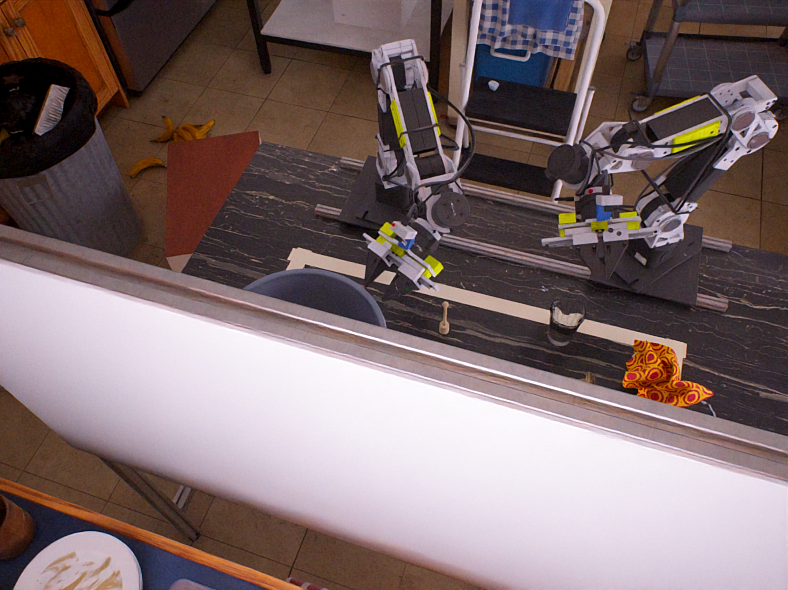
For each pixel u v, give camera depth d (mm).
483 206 1644
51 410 1122
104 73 2832
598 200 1139
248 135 2440
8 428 2162
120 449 1193
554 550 847
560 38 2297
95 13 2689
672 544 699
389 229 1265
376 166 1583
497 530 857
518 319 1456
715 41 2979
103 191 2291
